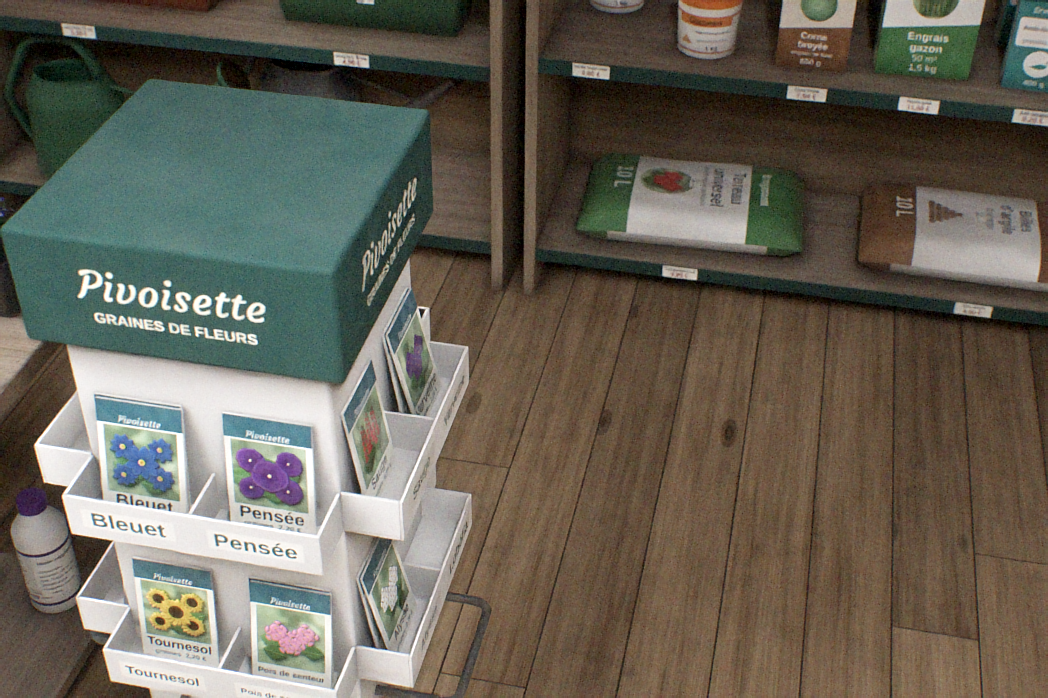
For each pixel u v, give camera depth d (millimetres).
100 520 1188
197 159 1151
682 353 2774
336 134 1189
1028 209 2836
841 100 2524
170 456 1180
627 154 3025
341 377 1081
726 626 2198
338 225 1071
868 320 2874
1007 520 2401
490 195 3026
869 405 2649
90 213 1080
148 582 1304
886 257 2759
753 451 2537
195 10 2822
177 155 1156
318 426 1144
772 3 2823
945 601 2247
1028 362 2766
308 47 2694
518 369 2724
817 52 2556
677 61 2597
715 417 2614
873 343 2809
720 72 2562
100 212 1082
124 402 1168
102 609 1354
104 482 1206
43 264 1074
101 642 1455
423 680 2103
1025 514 2413
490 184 3065
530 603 2231
